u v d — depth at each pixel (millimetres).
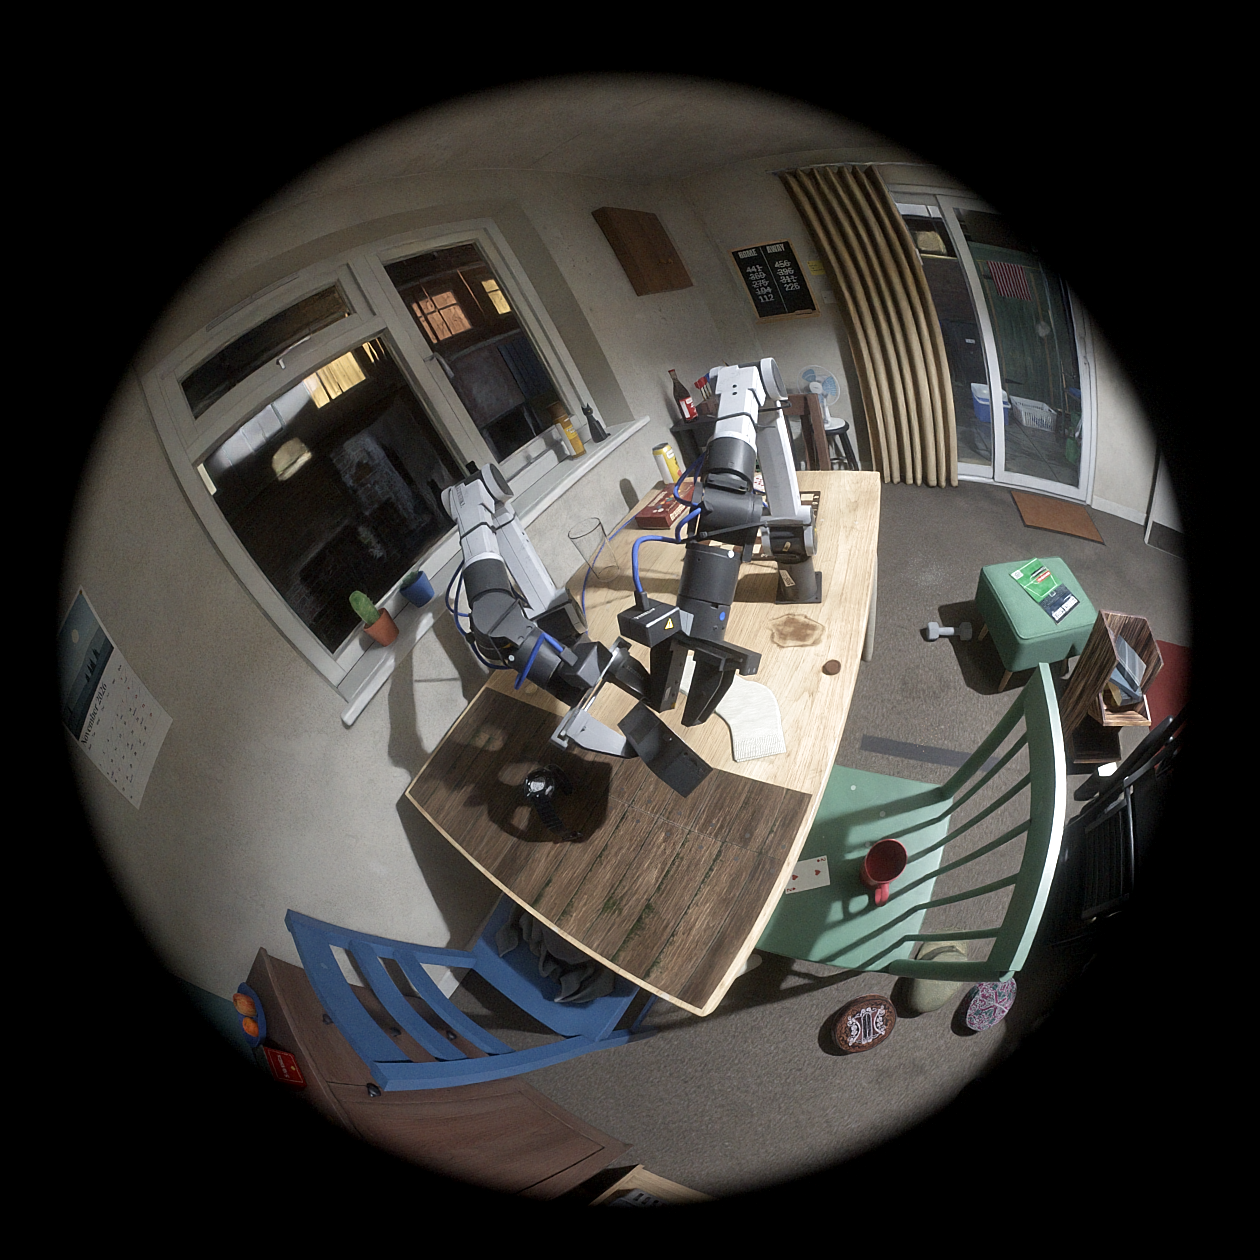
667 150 719
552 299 1130
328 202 277
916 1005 446
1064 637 677
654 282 1303
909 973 321
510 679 902
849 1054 463
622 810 567
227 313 311
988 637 1141
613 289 1226
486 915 1147
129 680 294
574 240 1004
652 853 500
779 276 1498
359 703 774
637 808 560
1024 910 154
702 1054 645
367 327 713
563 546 1271
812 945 515
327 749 744
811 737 524
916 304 1076
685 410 1528
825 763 488
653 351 1482
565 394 1377
